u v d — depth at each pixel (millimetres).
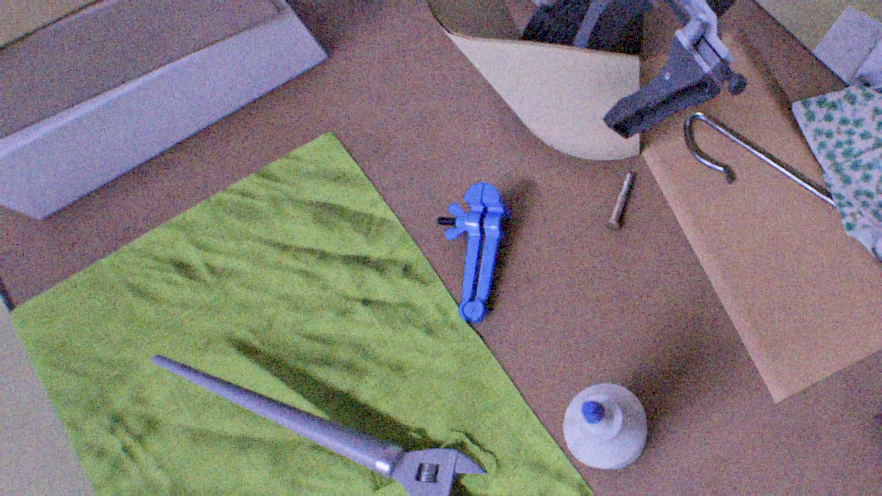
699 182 486
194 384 400
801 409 422
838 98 513
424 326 426
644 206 475
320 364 411
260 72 473
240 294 426
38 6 351
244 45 449
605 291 446
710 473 402
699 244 465
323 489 382
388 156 477
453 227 457
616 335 434
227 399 398
